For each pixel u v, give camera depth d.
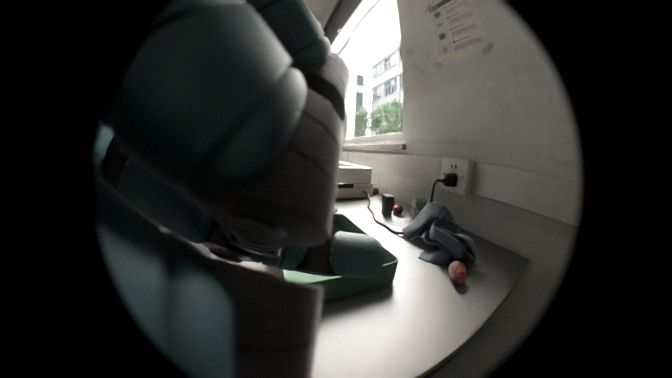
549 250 0.150
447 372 0.273
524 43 0.144
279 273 0.225
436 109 0.481
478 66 0.301
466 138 0.388
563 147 0.130
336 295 0.180
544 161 0.181
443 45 0.390
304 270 0.090
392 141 0.828
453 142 0.433
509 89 0.236
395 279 0.223
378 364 0.095
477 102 0.336
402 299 0.181
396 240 0.346
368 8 0.897
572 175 0.112
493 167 0.298
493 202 0.314
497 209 0.302
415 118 0.581
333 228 0.109
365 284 0.193
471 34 0.279
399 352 0.105
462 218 0.404
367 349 0.113
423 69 0.503
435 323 0.133
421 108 0.546
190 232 0.064
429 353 0.096
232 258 0.078
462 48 0.328
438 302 0.165
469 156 0.384
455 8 0.283
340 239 0.103
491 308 0.125
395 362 0.094
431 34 0.422
